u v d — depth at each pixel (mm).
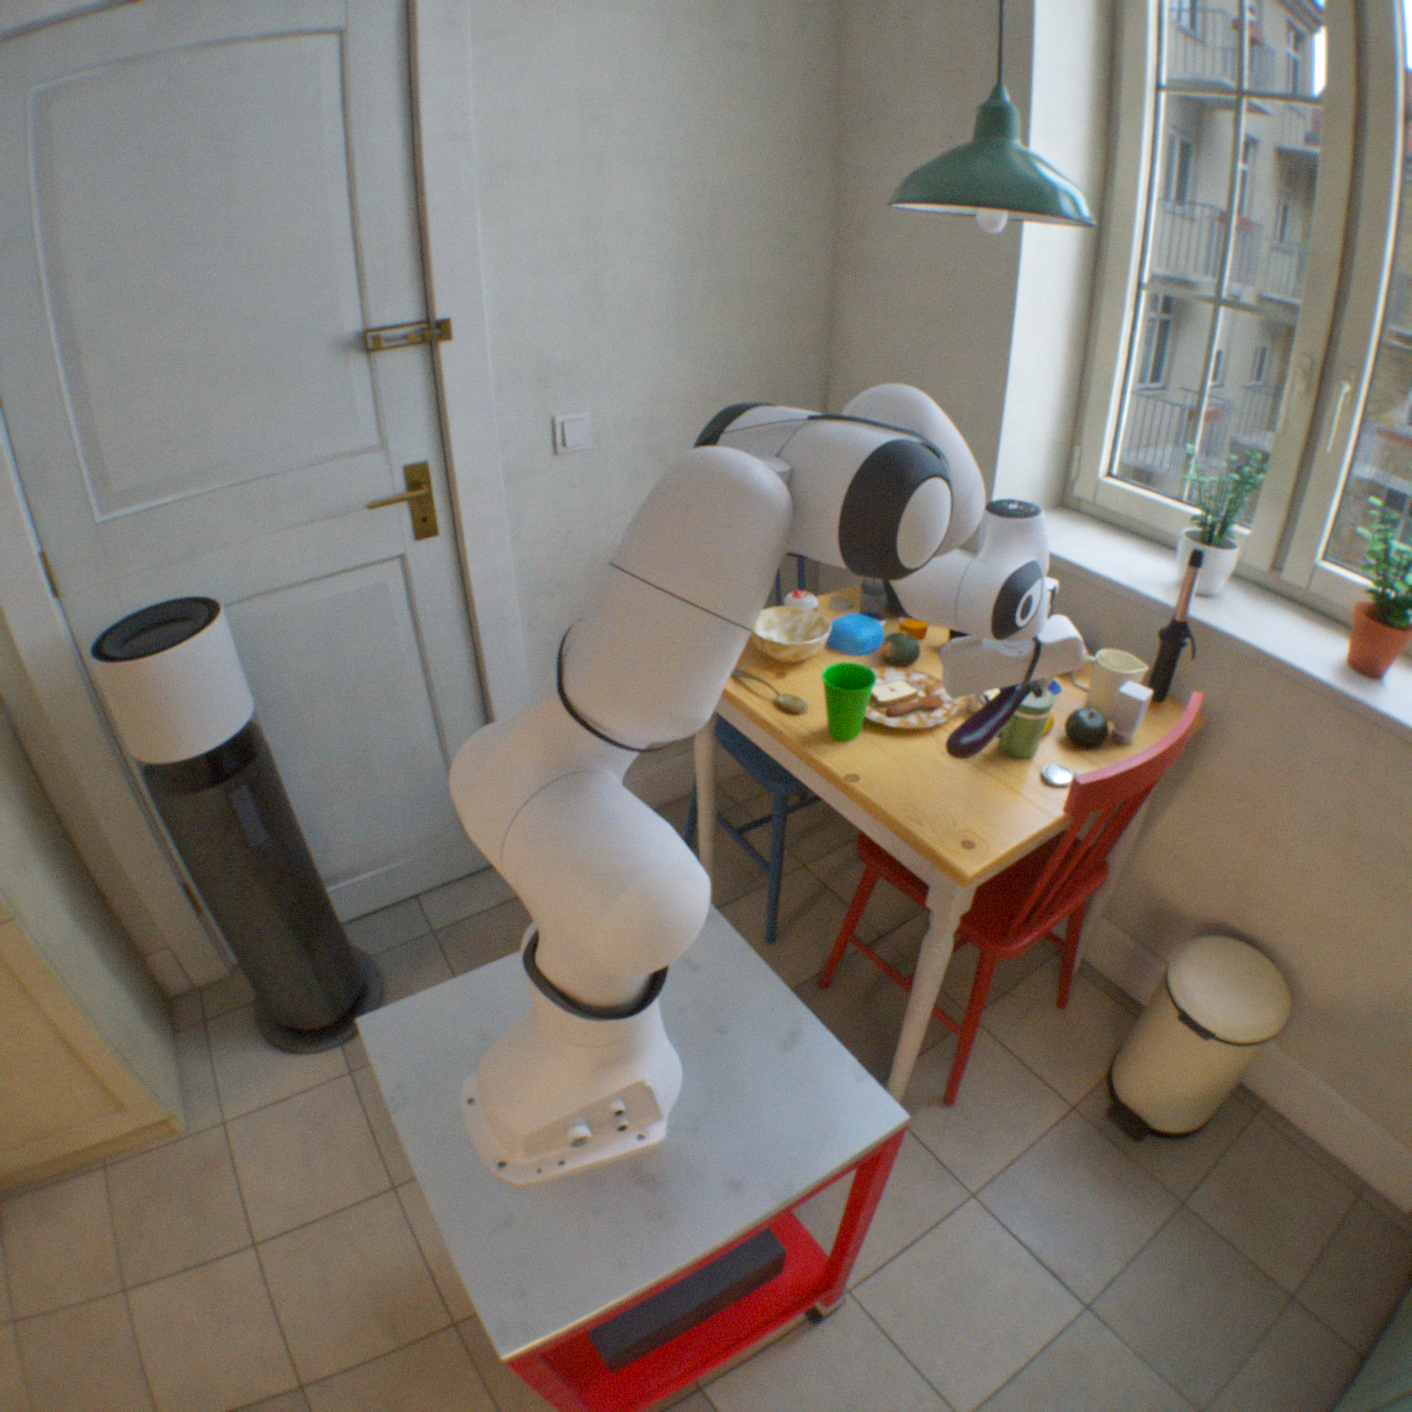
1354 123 890
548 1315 558
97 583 1193
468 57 1096
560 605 1800
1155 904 1568
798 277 1722
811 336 1823
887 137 1473
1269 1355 945
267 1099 1425
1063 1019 1628
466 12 1046
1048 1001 1672
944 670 1075
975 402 1572
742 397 1804
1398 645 1061
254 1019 1592
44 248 886
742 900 1960
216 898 1310
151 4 759
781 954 1814
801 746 1237
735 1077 768
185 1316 1008
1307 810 1215
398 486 1460
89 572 1176
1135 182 1291
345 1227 1217
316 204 1118
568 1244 615
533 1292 575
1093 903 1585
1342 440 1159
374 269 1233
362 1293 1115
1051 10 1084
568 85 1233
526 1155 668
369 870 1835
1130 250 1368
